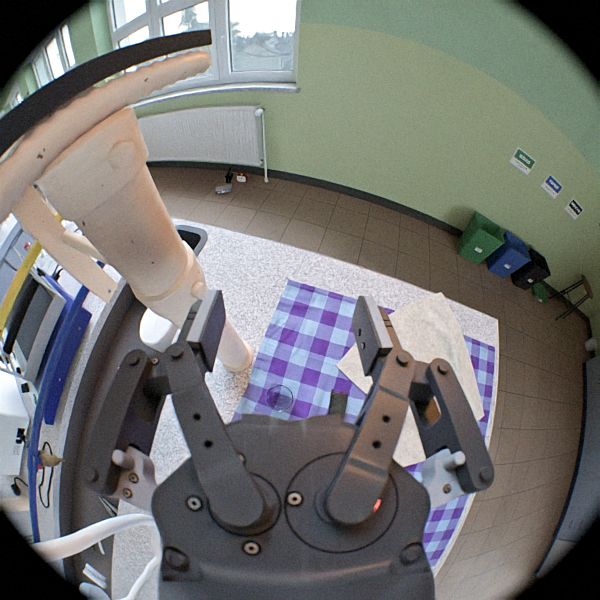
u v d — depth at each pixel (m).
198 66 0.082
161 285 0.147
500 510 0.738
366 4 0.461
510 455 0.971
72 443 0.328
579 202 0.766
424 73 0.802
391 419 0.059
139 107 1.370
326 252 1.671
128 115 0.059
